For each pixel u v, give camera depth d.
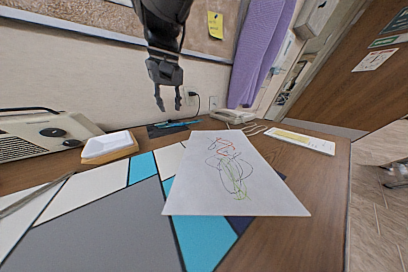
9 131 0.177
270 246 0.091
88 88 0.269
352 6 0.929
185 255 0.086
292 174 0.168
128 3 0.216
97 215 0.115
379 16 0.843
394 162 0.828
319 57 1.211
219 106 0.627
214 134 0.320
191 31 0.308
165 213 0.115
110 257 0.086
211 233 0.099
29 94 0.225
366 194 0.672
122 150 0.197
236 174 0.168
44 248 0.091
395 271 0.388
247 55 0.411
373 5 0.842
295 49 0.695
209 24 0.322
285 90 1.708
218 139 0.287
